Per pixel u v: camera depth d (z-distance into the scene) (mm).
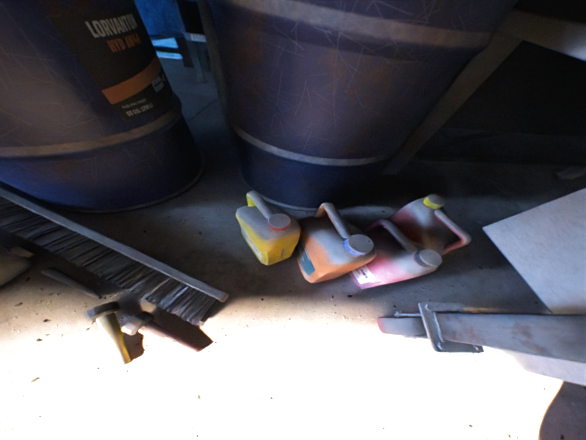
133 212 669
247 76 390
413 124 490
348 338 522
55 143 416
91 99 391
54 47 318
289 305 553
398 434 423
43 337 446
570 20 349
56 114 377
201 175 798
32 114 362
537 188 1071
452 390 482
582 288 304
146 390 416
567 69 564
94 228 617
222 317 514
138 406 400
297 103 389
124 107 439
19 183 507
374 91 356
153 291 468
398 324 460
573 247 311
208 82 1354
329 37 284
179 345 447
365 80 338
